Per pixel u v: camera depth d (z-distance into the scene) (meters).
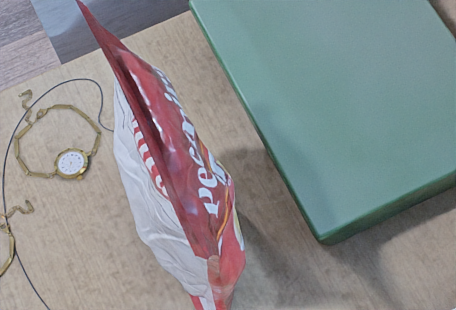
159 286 0.547
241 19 0.561
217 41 0.554
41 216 0.570
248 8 0.564
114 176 0.579
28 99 0.604
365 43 0.550
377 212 0.510
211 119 0.594
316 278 0.545
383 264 0.548
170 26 0.627
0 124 0.599
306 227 0.560
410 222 0.558
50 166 0.584
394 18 0.557
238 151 0.584
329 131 0.525
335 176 0.513
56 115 0.600
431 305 0.536
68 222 0.567
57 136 0.593
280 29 0.556
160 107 0.368
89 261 0.556
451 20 0.620
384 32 0.553
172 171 0.361
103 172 0.581
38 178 0.581
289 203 0.567
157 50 0.619
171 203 0.339
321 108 0.532
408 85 0.536
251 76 0.543
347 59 0.545
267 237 0.558
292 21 0.559
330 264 0.549
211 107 0.598
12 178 0.582
